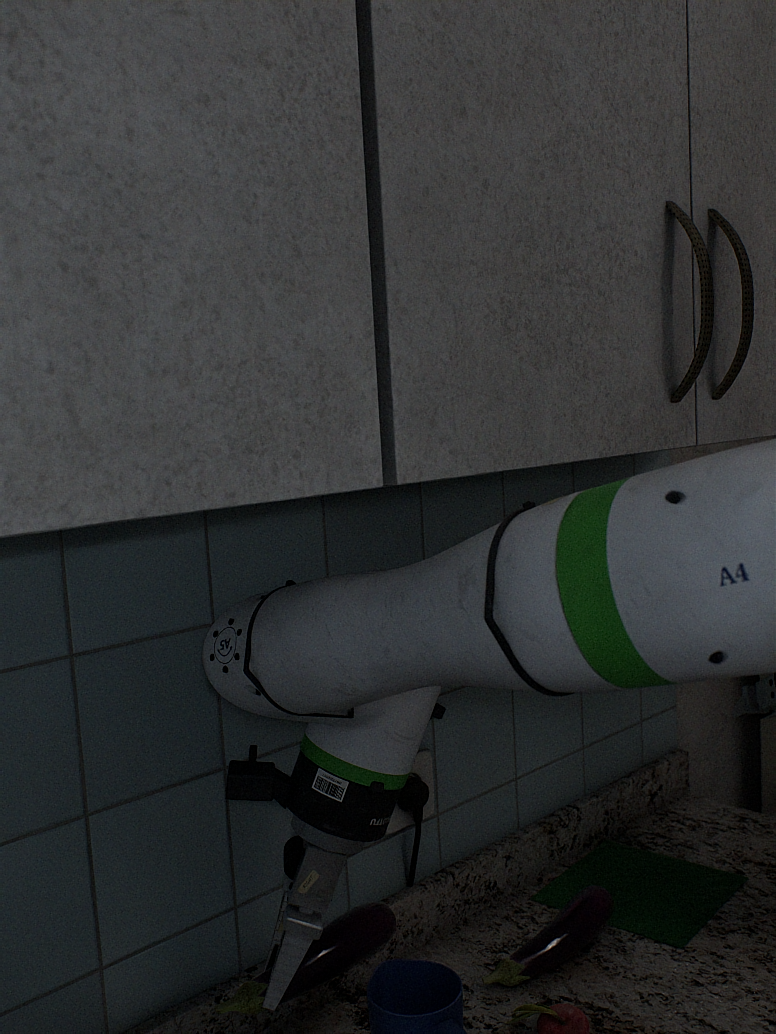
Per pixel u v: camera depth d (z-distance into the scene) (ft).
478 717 4.149
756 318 3.347
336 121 2.083
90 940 2.990
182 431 1.864
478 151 2.383
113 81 1.740
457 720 4.062
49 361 1.683
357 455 2.162
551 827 4.416
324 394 2.092
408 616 2.151
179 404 1.857
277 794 2.925
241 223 1.933
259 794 2.893
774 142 3.381
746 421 3.331
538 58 2.519
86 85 1.707
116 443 1.773
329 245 2.084
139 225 1.786
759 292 3.354
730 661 1.689
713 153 3.114
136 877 3.087
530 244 2.529
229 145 1.907
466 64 2.342
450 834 4.062
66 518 1.715
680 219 2.915
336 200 2.092
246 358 1.955
